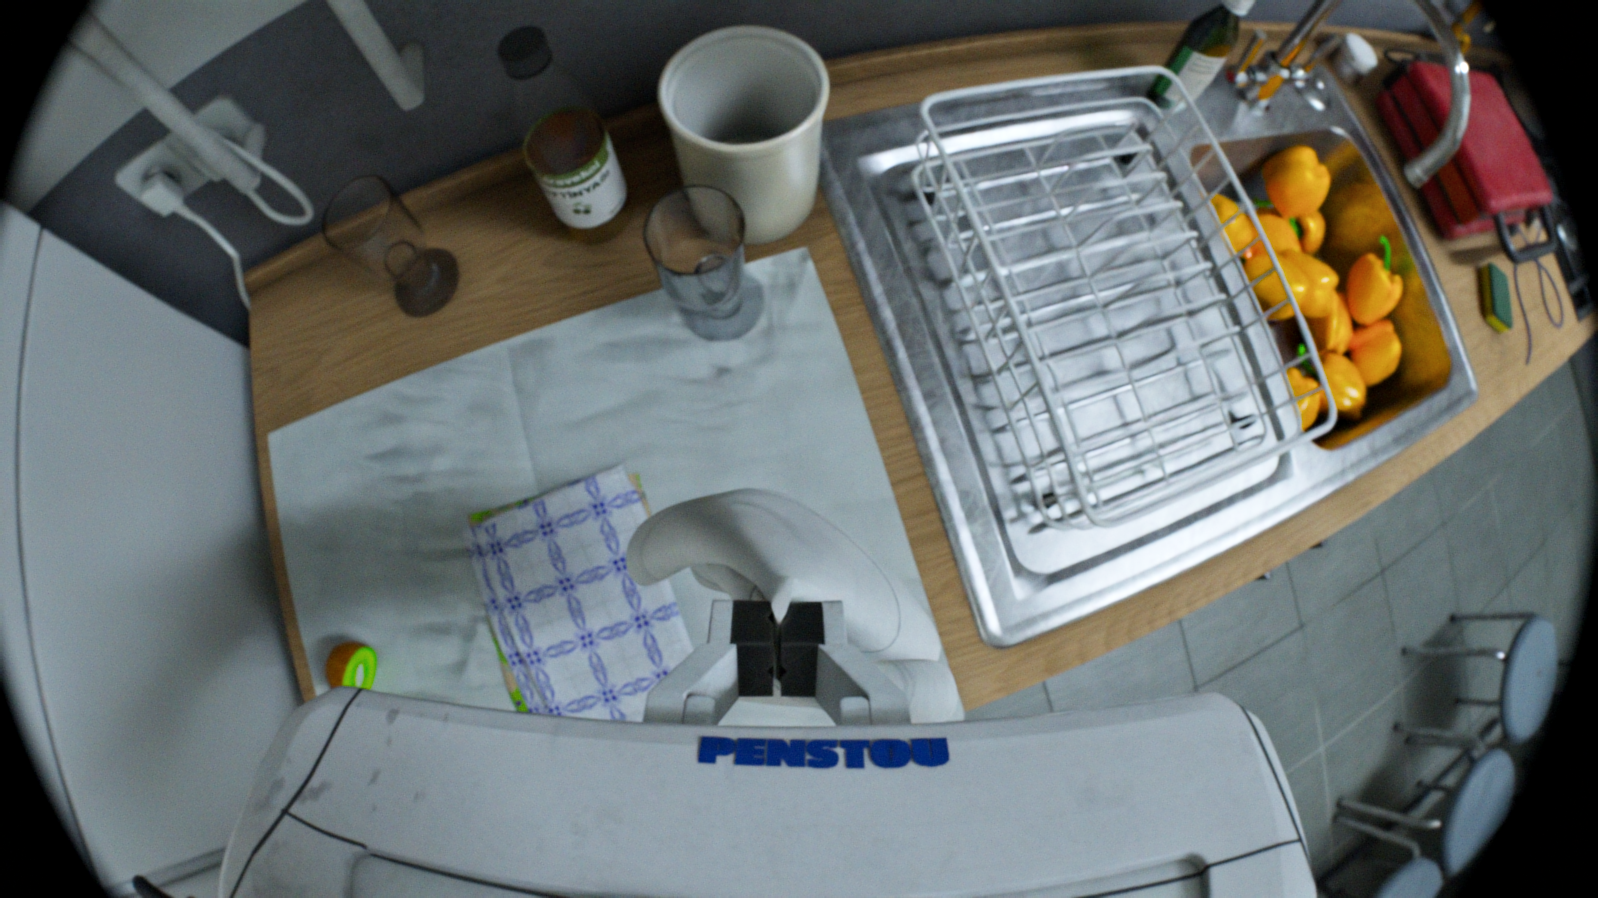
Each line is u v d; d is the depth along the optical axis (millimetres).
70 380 387
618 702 563
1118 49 709
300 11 383
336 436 616
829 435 616
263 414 622
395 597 587
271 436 617
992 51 687
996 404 626
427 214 664
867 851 104
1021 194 669
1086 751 120
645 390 624
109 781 310
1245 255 768
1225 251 653
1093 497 609
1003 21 673
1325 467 607
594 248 653
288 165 533
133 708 374
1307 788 1347
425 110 556
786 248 651
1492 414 621
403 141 581
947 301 645
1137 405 626
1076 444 619
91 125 339
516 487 607
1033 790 113
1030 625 580
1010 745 123
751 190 555
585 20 529
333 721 118
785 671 166
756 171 529
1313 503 600
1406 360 724
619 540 590
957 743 124
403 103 455
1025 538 603
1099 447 616
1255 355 631
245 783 482
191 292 619
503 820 106
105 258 484
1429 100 586
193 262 577
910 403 618
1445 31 361
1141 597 587
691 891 97
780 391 623
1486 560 1451
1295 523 598
